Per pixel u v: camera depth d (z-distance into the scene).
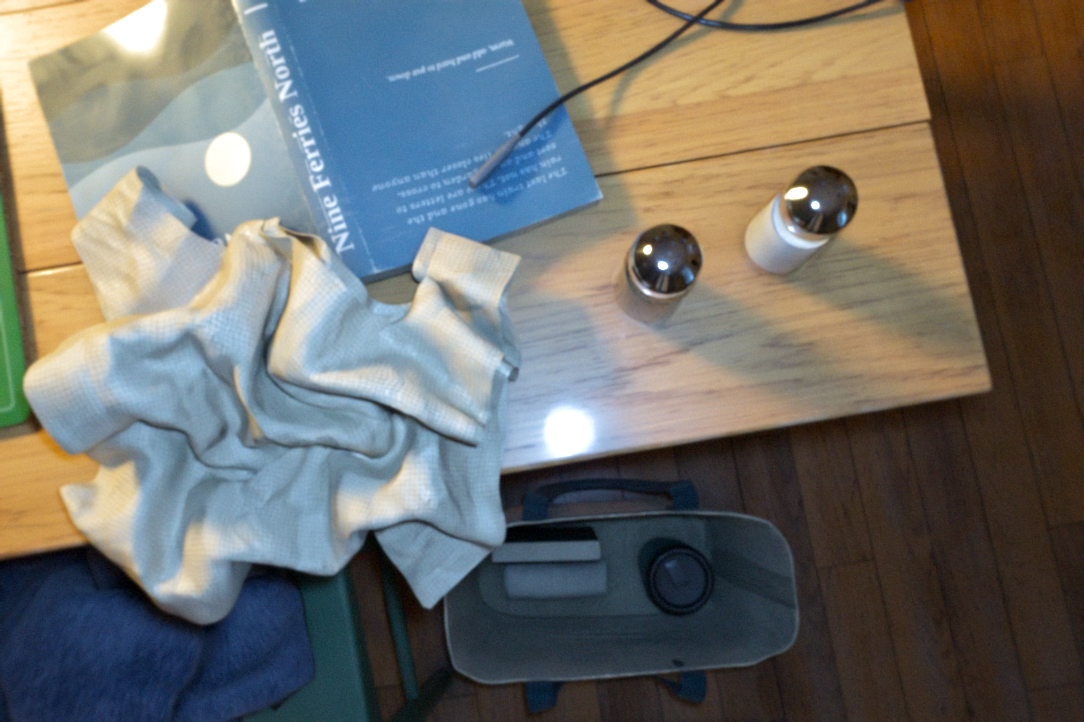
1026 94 1.228
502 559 0.960
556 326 0.447
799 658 1.131
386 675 1.138
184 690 0.626
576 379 0.443
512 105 0.448
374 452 0.416
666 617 1.131
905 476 1.160
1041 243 1.199
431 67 0.448
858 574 1.144
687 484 0.858
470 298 0.412
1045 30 1.240
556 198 0.441
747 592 0.989
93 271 0.435
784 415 0.439
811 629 1.136
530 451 0.439
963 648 1.129
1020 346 1.180
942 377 0.440
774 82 0.463
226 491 0.411
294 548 0.415
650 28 0.468
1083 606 1.133
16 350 0.445
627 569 1.147
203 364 0.389
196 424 0.387
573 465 1.170
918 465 1.161
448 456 0.417
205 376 0.391
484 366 0.383
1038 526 1.148
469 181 0.431
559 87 0.464
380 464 0.434
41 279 0.455
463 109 0.446
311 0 0.441
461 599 1.019
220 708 0.614
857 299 0.446
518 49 0.452
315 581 0.711
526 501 0.846
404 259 0.422
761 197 0.454
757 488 1.161
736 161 0.457
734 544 1.042
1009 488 1.155
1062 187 1.209
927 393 0.439
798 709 1.123
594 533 1.046
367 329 0.392
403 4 0.452
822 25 0.466
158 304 0.434
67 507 0.403
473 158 0.441
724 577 1.085
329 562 0.425
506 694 1.132
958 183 1.212
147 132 0.452
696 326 0.446
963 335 0.443
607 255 0.452
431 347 0.397
